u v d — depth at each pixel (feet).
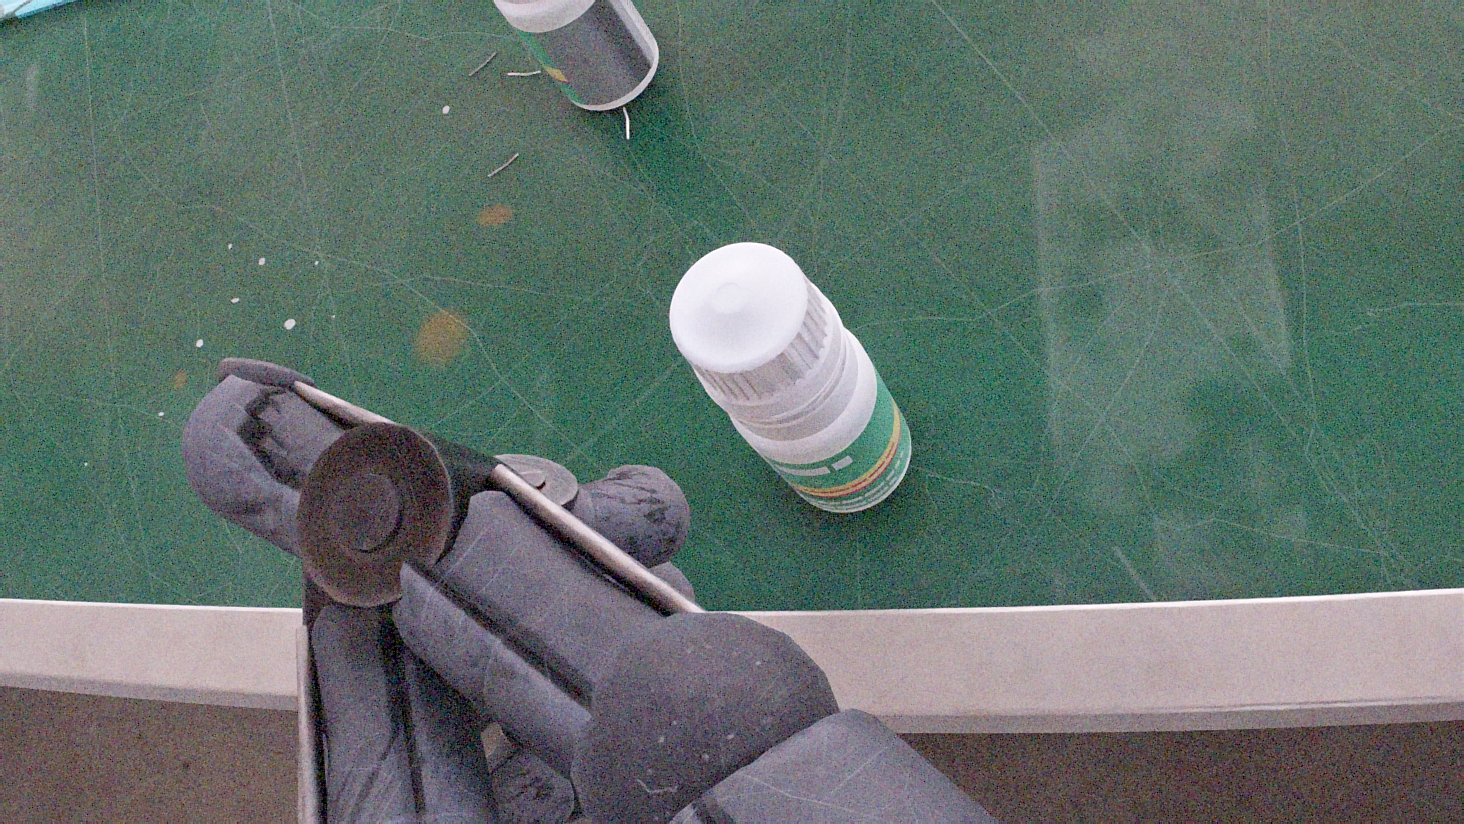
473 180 0.961
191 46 1.137
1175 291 0.761
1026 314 0.786
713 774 0.245
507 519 0.293
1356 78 0.774
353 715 0.305
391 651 0.321
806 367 0.595
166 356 0.999
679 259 0.878
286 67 1.080
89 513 0.966
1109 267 0.780
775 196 0.873
